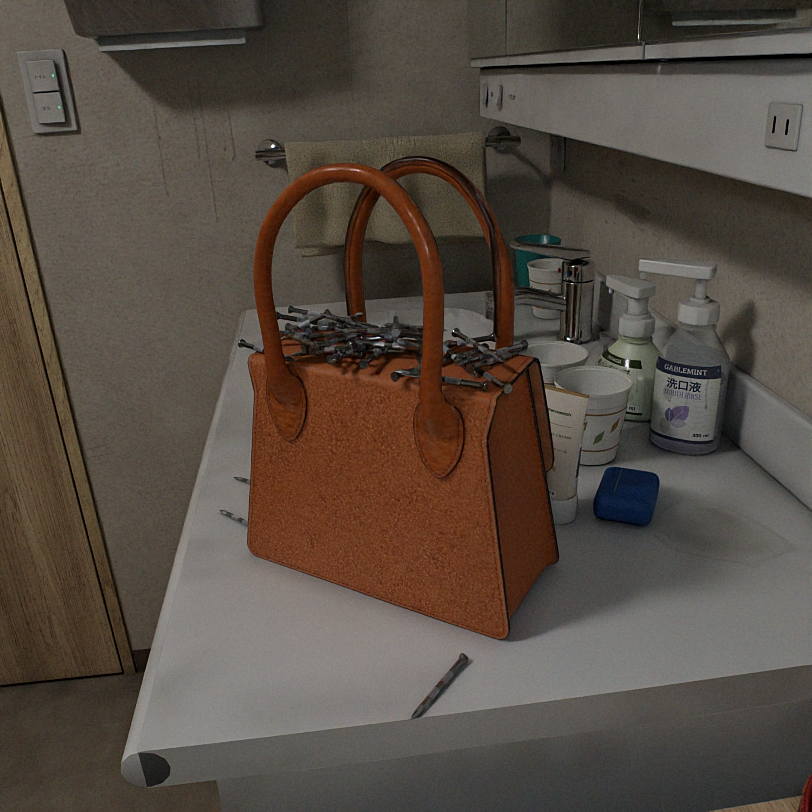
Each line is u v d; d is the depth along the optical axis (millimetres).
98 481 1428
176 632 527
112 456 1412
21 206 1213
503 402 506
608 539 606
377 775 463
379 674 482
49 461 1392
